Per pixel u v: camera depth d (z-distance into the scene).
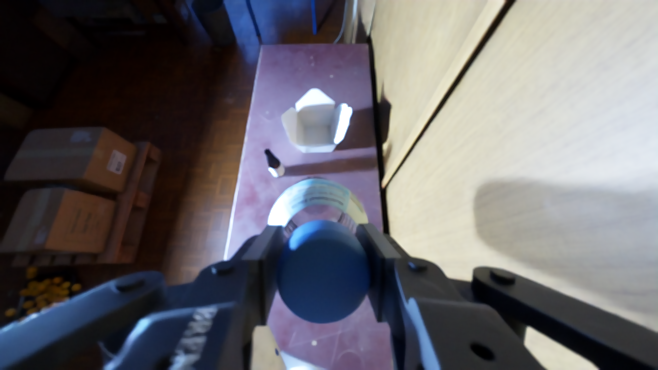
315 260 0.069
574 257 0.138
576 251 0.137
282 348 0.493
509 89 0.190
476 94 0.234
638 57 0.108
